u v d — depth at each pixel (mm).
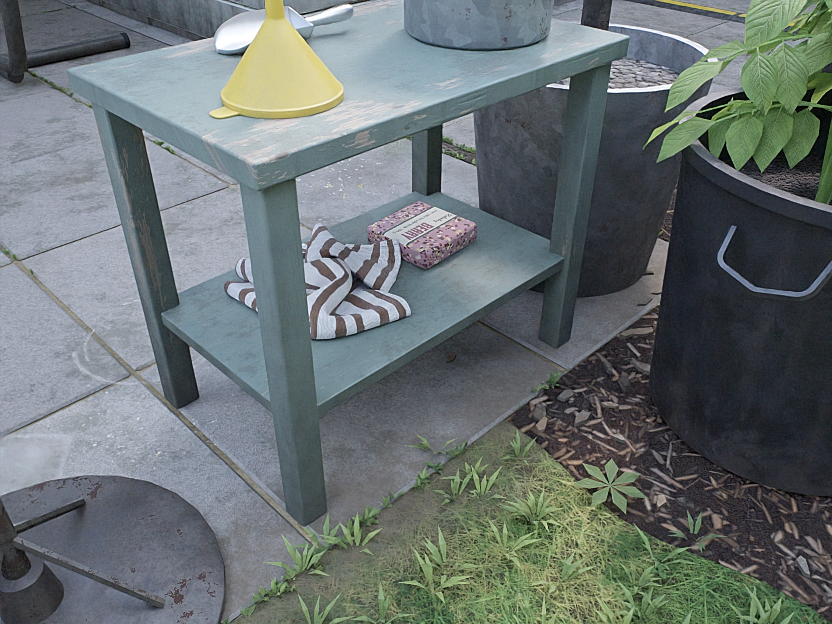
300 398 764
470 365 1111
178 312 941
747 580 812
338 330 879
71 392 1057
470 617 775
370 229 1064
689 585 807
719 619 774
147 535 825
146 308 946
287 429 782
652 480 927
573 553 816
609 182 1114
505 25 826
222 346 885
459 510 889
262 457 956
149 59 812
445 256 1043
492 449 971
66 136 1829
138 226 868
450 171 1672
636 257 1243
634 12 2867
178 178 1634
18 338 1160
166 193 1573
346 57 822
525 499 903
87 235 1432
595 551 842
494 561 831
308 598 792
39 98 2051
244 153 605
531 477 932
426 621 771
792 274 752
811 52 752
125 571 784
